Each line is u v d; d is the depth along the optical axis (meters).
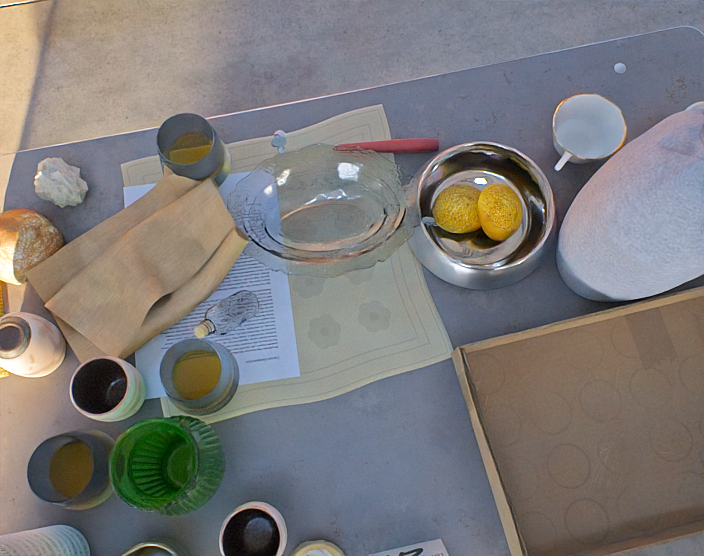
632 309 0.906
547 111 1.020
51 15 1.916
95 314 0.912
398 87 1.030
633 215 0.761
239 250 0.893
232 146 1.004
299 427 0.898
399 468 0.885
